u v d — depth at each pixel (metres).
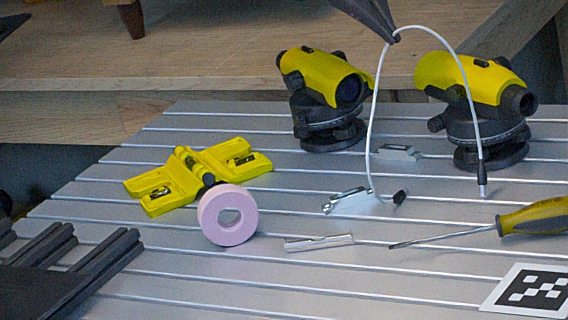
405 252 1.508
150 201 1.768
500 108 1.564
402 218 1.579
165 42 2.398
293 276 1.524
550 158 1.618
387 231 1.561
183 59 2.296
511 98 1.544
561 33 2.525
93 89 2.343
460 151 1.667
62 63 2.439
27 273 1.609
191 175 1.779
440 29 2.121
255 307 1.485
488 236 1.494
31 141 2.566
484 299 1.384
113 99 2.396
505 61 1.624
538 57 2.683
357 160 1.746
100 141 2.470
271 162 1.781
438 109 1.822
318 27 2.268
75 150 3.515
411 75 1.992
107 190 1.860
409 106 1.855
